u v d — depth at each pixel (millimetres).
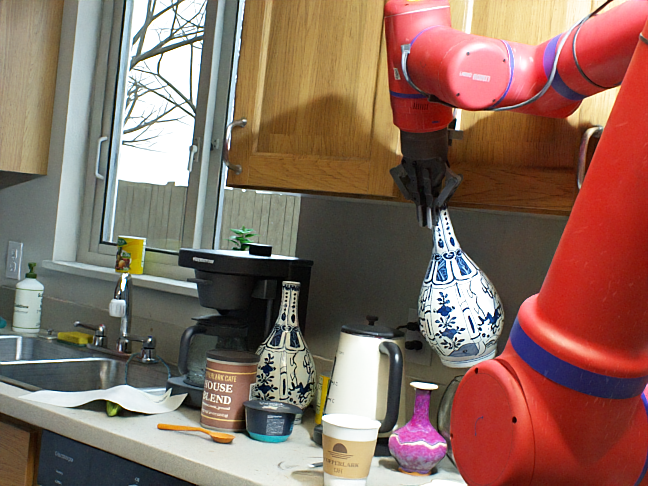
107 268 2950
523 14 1657
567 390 1085
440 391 2097
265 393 1997
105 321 2823
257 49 2046
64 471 1930
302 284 2207
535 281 1993
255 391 2009
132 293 2621
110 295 2849
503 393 1124
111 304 2428
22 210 3152
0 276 3212
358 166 1862
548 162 1621
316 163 1929
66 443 1931
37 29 3004
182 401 2092
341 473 1534
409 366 2177
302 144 1961
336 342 2311
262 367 2008
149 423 1907
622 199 1021
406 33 1518
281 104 1997
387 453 1834
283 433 1854
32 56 3000
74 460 1912
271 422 1840
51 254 3041
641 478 1165
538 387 1101
